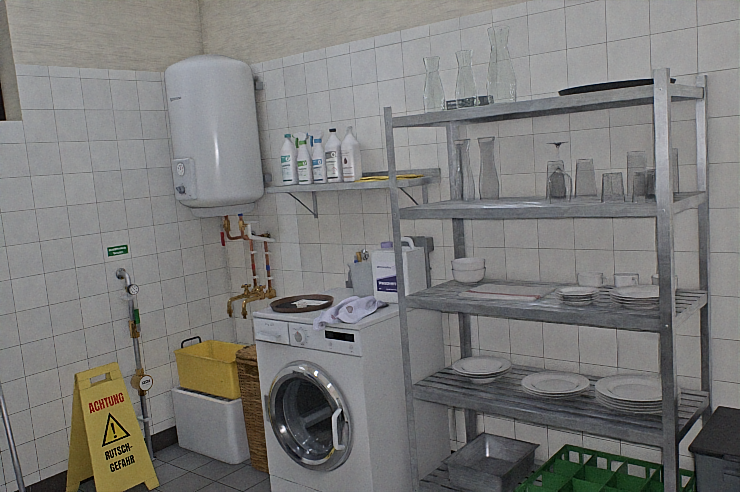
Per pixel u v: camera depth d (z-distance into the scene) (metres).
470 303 2.410
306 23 3.300
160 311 3.628
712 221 2.289
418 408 2.828
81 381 3.057
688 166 2.310
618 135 2.442
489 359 2.740
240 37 3.608
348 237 3.334
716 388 2.360
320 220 3.437
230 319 3.994
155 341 3.608
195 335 3.805
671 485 2.045
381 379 2.632
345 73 3.193
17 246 3.051
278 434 2.837
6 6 2.996
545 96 2.593
